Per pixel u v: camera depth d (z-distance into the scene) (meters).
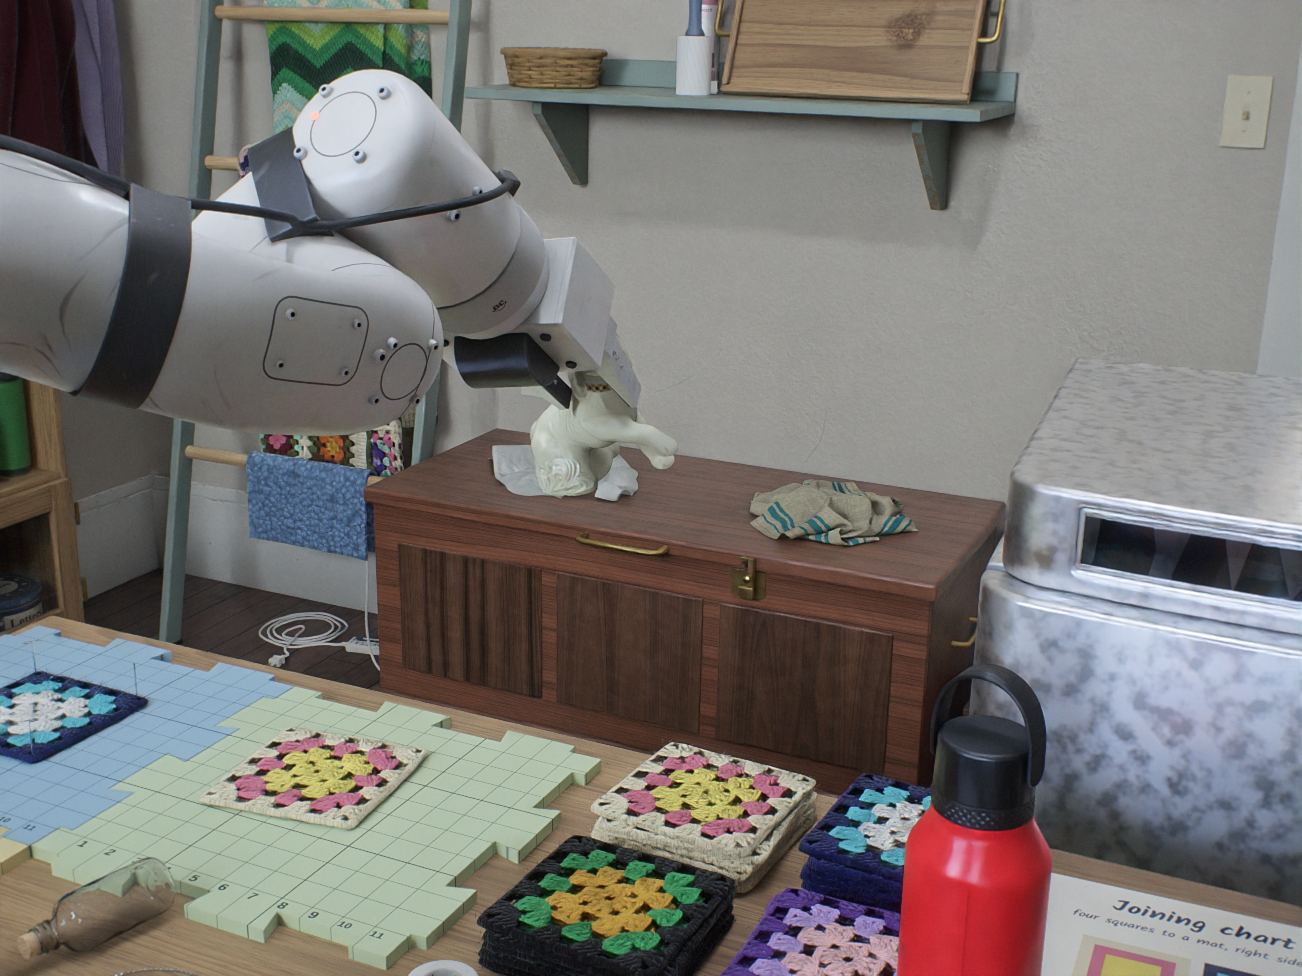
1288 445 1.436
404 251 0.726
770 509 2.673
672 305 3.060
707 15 2.792
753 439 3.062
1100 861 1.133
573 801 1.205
